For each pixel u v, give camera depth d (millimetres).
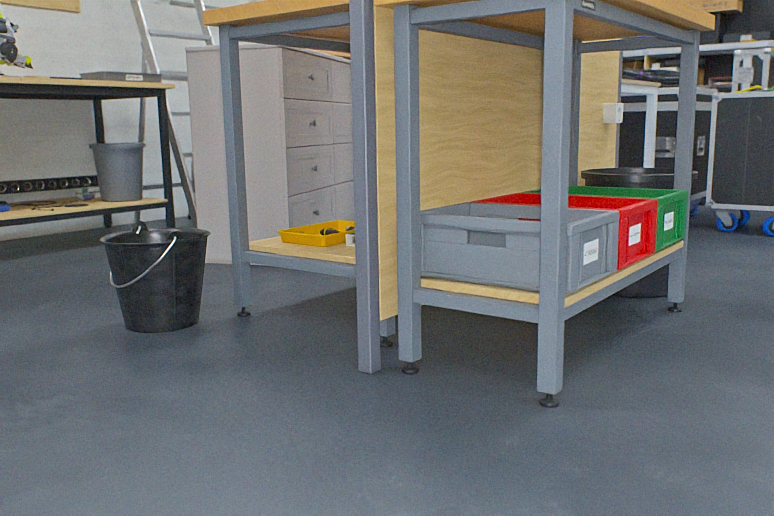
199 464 1231
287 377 1651
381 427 1369
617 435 1317
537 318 1438
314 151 3185
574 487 1132
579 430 1341
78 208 3433
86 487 1159
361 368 1674
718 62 5772
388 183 1642
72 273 2891
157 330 2028
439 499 1103
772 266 2796
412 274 1610
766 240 3393
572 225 1413
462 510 1071
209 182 2991
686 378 1601
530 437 1315
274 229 2952
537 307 1445
